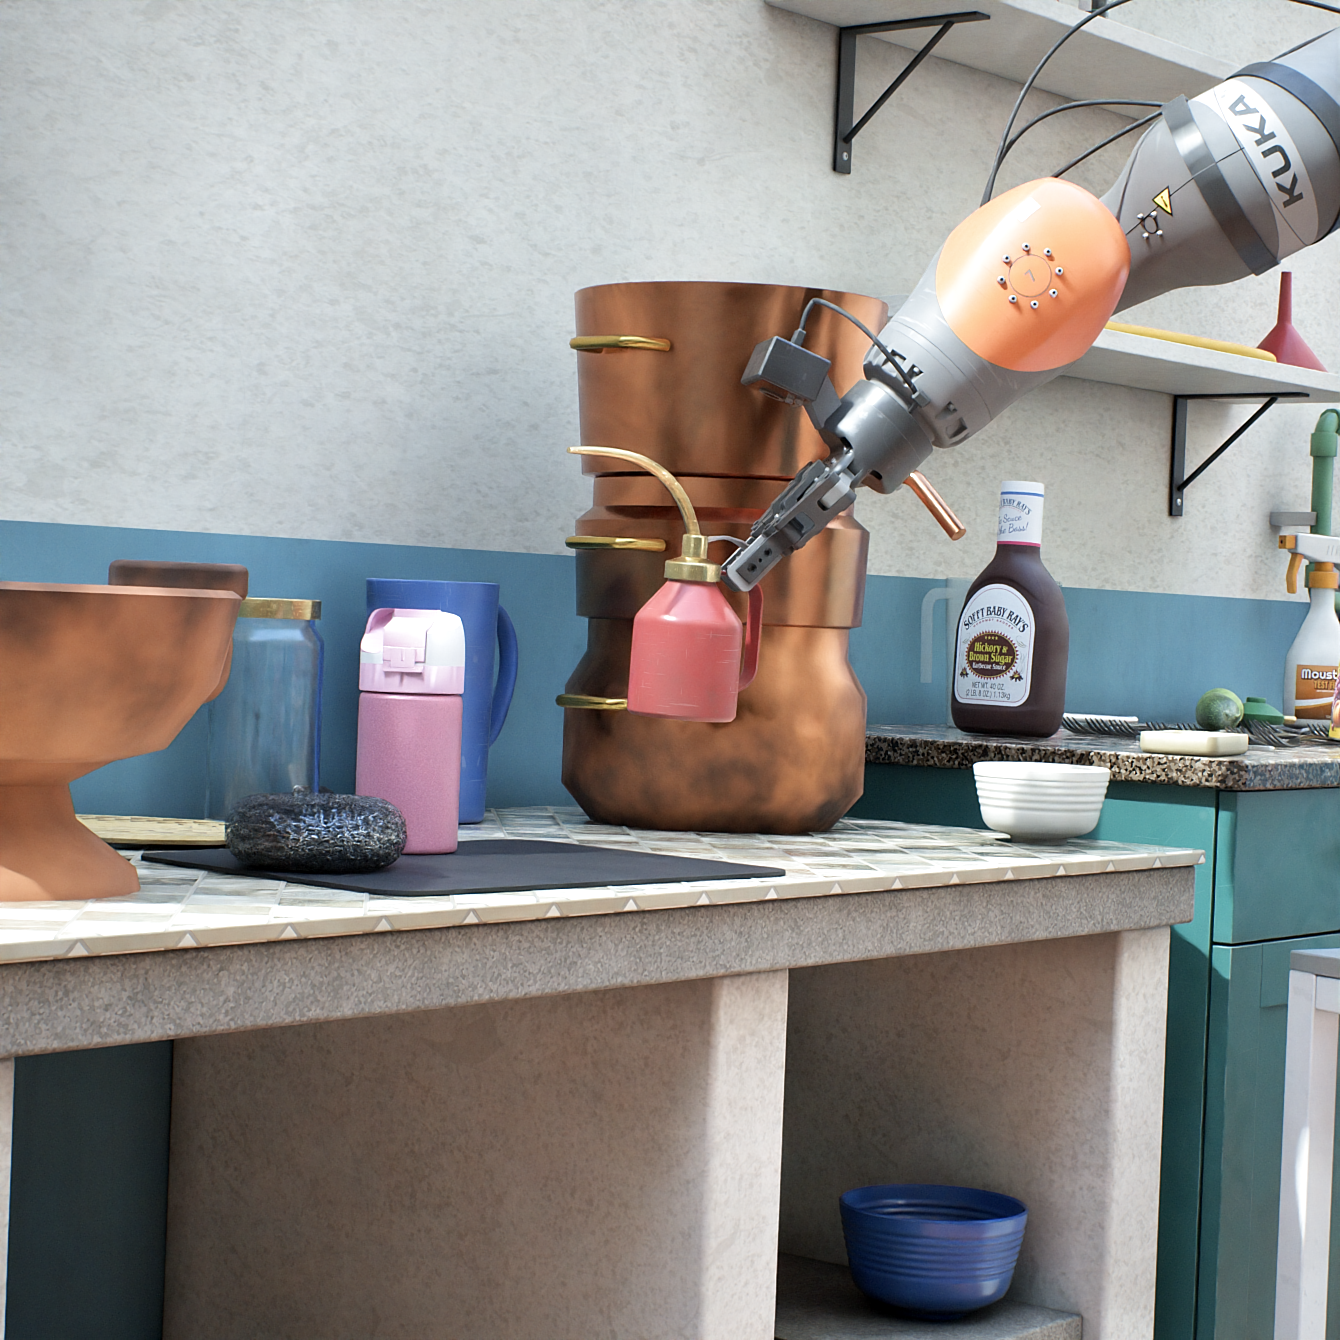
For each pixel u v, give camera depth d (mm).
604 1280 1953
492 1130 2019
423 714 1944
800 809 2320
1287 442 3594
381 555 2383
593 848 2063
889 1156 2431
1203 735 2441
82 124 2127
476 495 2468
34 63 2091
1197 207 2106
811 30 2806
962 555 3046
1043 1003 2339
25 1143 2125
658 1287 1924
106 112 2144
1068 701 3221
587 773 2339
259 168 2263
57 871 1611
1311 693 3343
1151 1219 2349
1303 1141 2359
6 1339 2119
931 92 2967
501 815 2408
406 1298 2068
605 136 2578
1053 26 2794
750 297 2278
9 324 2084
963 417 2091
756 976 1928
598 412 2344
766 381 2074
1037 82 3082
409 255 2394
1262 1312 2506
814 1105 2480
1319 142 2095
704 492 2302
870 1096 2444
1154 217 2142
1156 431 3346
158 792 2209
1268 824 2462
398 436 2393
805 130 2805
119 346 2162
